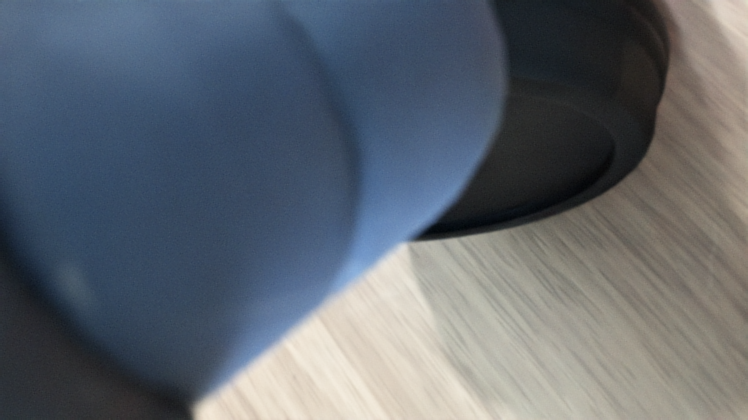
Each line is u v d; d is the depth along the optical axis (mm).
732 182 100
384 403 127
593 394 106
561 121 79
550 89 67
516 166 92
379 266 133
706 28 106
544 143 85
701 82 106
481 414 116
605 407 104
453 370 121
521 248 118
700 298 100
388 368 128
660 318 103
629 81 71
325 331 137
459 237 125
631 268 107
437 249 127
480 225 111
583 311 110
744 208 98
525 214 107
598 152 89
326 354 136
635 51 72
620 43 70
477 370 118
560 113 77
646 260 106
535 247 117
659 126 108
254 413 143
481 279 121
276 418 140
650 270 105
